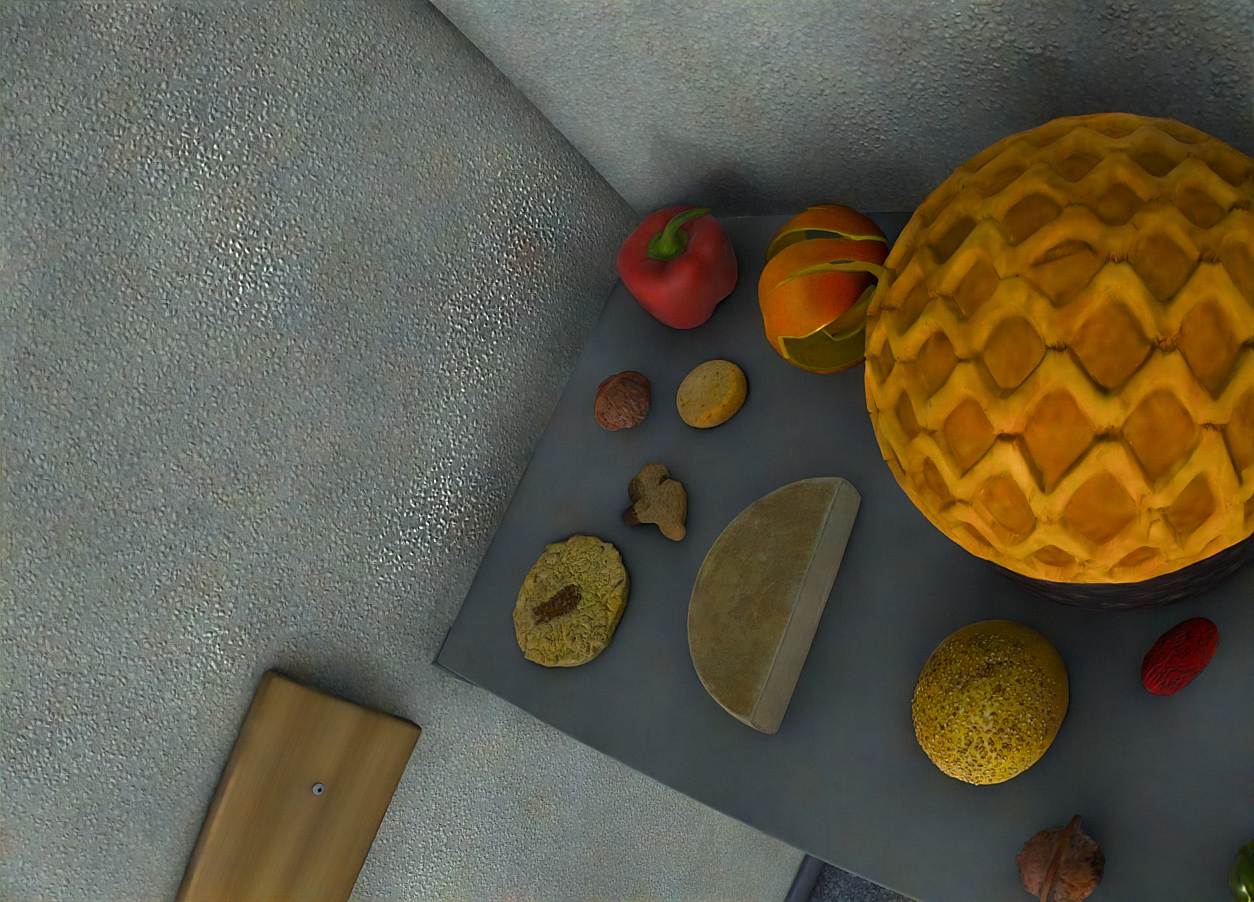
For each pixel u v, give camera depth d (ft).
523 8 1.729
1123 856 0.967
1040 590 1.175
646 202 2.334
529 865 2.466
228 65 1.500
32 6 1.181
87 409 1.418
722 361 1.832
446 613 2.127
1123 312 0.831
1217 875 0.874
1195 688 1.011
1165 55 1.114
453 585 2.132
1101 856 0.945
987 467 0.963
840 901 3.773
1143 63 1.154
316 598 1.851
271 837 1.747
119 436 1.475
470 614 1.985
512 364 2.171
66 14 1.230
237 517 1.688
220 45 1.476
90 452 1.433
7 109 1.193
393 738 1.977
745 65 1.643
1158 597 1.051
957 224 1.044
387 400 1.922
